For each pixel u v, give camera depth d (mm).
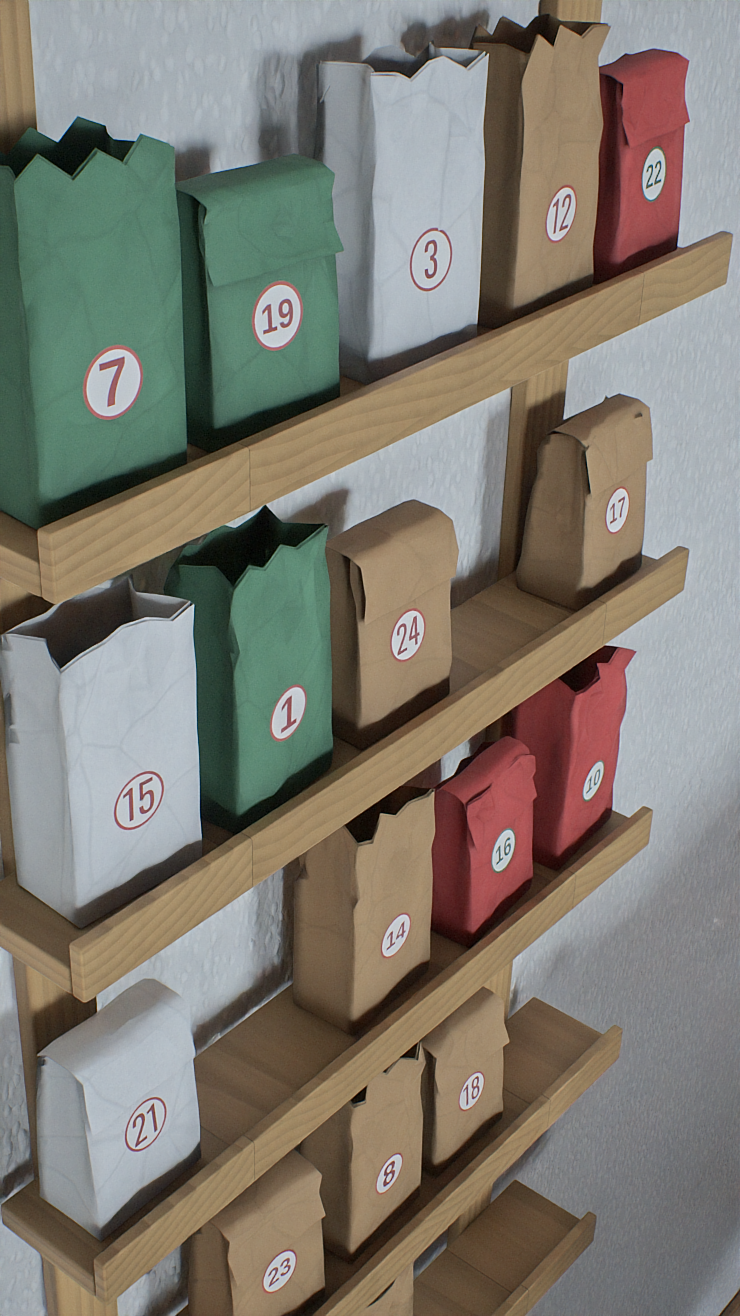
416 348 767
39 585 618
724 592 1292
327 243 691
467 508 971
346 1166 1012
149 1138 824
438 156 736
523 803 1008
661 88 861
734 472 1230
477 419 946
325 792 797
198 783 750
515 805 1001
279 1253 970
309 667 789
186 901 741
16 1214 835
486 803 973
